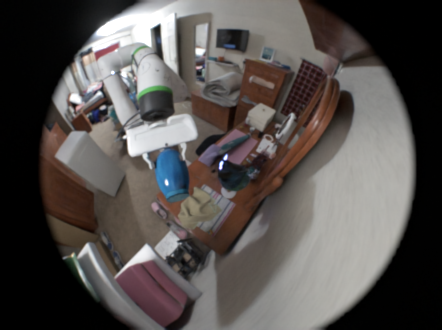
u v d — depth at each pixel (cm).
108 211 101.7
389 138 5.2
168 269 28.0
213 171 65.1
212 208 54.3
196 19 98.2
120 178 121.3
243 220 53.8
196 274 64.7
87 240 63.7
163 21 104.7
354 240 5.6
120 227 96.2
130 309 5.7
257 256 21.8
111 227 92.6
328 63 43.2
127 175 133.5
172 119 26.5
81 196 74.2
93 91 167.9
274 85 99.2
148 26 130.3
